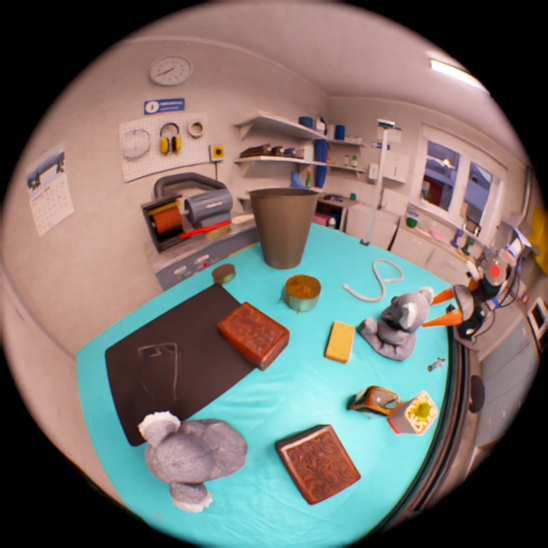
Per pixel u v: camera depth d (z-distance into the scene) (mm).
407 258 1238
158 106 394
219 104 636
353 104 1086
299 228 538
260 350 314
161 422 106
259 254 744
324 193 2046
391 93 606
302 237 575
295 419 244
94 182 377
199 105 559
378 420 210
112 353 295
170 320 432
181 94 429
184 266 683
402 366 305
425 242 1035
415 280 596
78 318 490
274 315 472
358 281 594
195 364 333
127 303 811
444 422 113
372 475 99
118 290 732
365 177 1614
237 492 97
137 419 178
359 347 374
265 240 576
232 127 816
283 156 964
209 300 508
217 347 377
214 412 248
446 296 252
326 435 173
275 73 652
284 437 212
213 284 571
